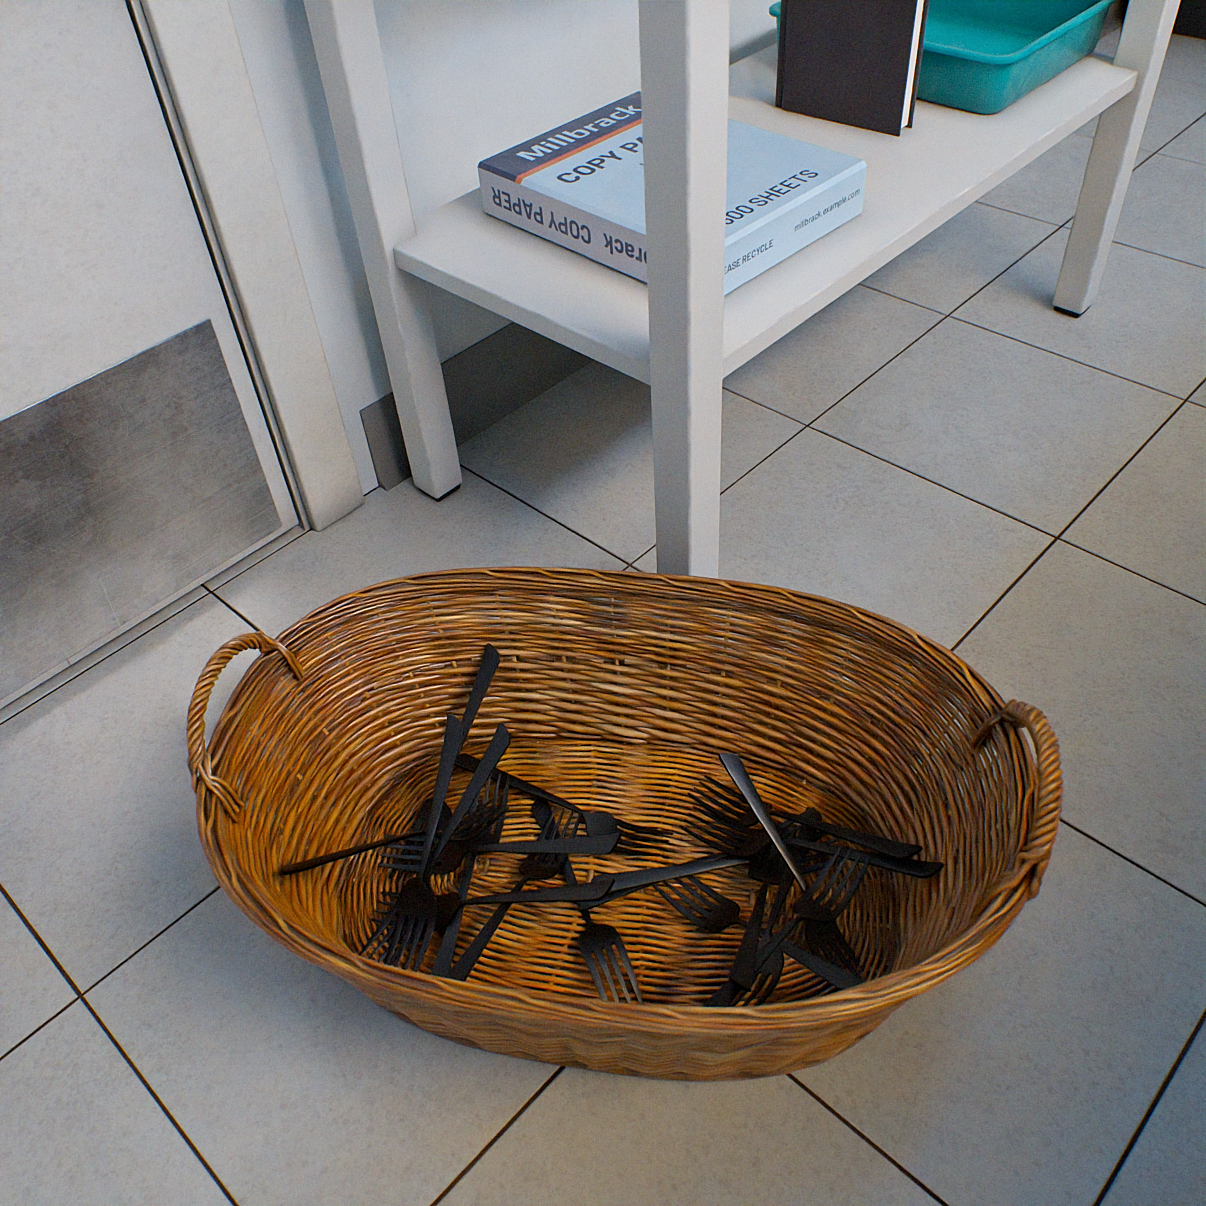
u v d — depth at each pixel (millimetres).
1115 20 2098
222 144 902
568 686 913
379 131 930
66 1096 763
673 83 656
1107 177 1260
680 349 782
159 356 964
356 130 916
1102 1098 718
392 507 1203
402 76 1014
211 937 843
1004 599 1045
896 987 600
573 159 987
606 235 918
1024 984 776
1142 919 805
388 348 1083
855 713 844
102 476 977
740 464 1218
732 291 901
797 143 981
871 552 1103
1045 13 1246
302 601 1105
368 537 1169
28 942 850
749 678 875
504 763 931
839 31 1072
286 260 996
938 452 1211
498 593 873
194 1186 715
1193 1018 752
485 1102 742
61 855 906
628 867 853
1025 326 1380
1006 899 638
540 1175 707
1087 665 980
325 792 851
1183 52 1992
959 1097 725
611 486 1205
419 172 1078
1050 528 1112
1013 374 1307
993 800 727
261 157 932
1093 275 1342
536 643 898
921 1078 735
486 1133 727
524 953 809
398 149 952
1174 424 1220
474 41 1055
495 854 872
